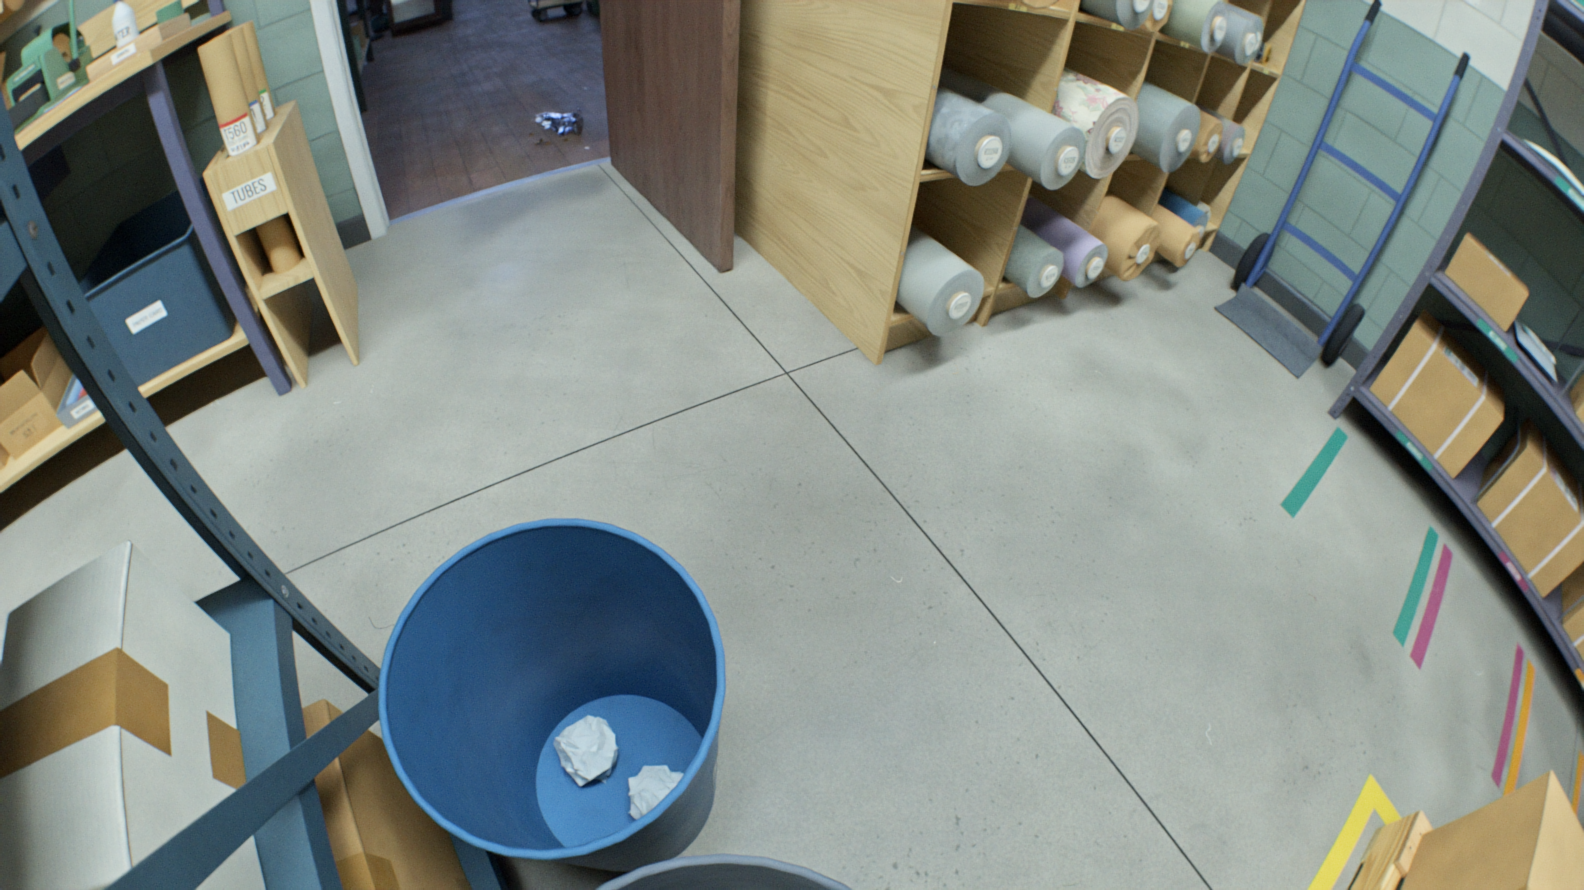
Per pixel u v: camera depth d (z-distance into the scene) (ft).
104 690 0.601
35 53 1.386
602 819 2.414
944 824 2.529
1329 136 4.695
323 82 4.178
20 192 0.389
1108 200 4.824
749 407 4.182
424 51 12.481
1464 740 2.531
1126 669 3.067
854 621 3.207
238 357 4.282
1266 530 3.778
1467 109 3.000
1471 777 2.327
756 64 4.293
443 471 3.644
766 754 2.719
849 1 3.169
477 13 16.552
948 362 4.656
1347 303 4.782
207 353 3.481
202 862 0.524
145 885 0.379
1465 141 3.193
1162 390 4.704
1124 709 2.911
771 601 3.253
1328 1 3.838
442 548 3.281
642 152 5.715
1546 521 2.762
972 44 3.797
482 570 1.836
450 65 10.937
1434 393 3.751
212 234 2.873
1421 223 4.092
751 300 4.998
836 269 4.519
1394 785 2.431
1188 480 4.044
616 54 5.346
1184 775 2.649
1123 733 2.821
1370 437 4.674
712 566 3.367
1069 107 3.504
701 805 1.962
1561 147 2.100
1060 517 3.745
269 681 1.078
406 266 5.212
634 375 4.321
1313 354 5.340
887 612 3.252
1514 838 1.108
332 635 1.501
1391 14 3.254
